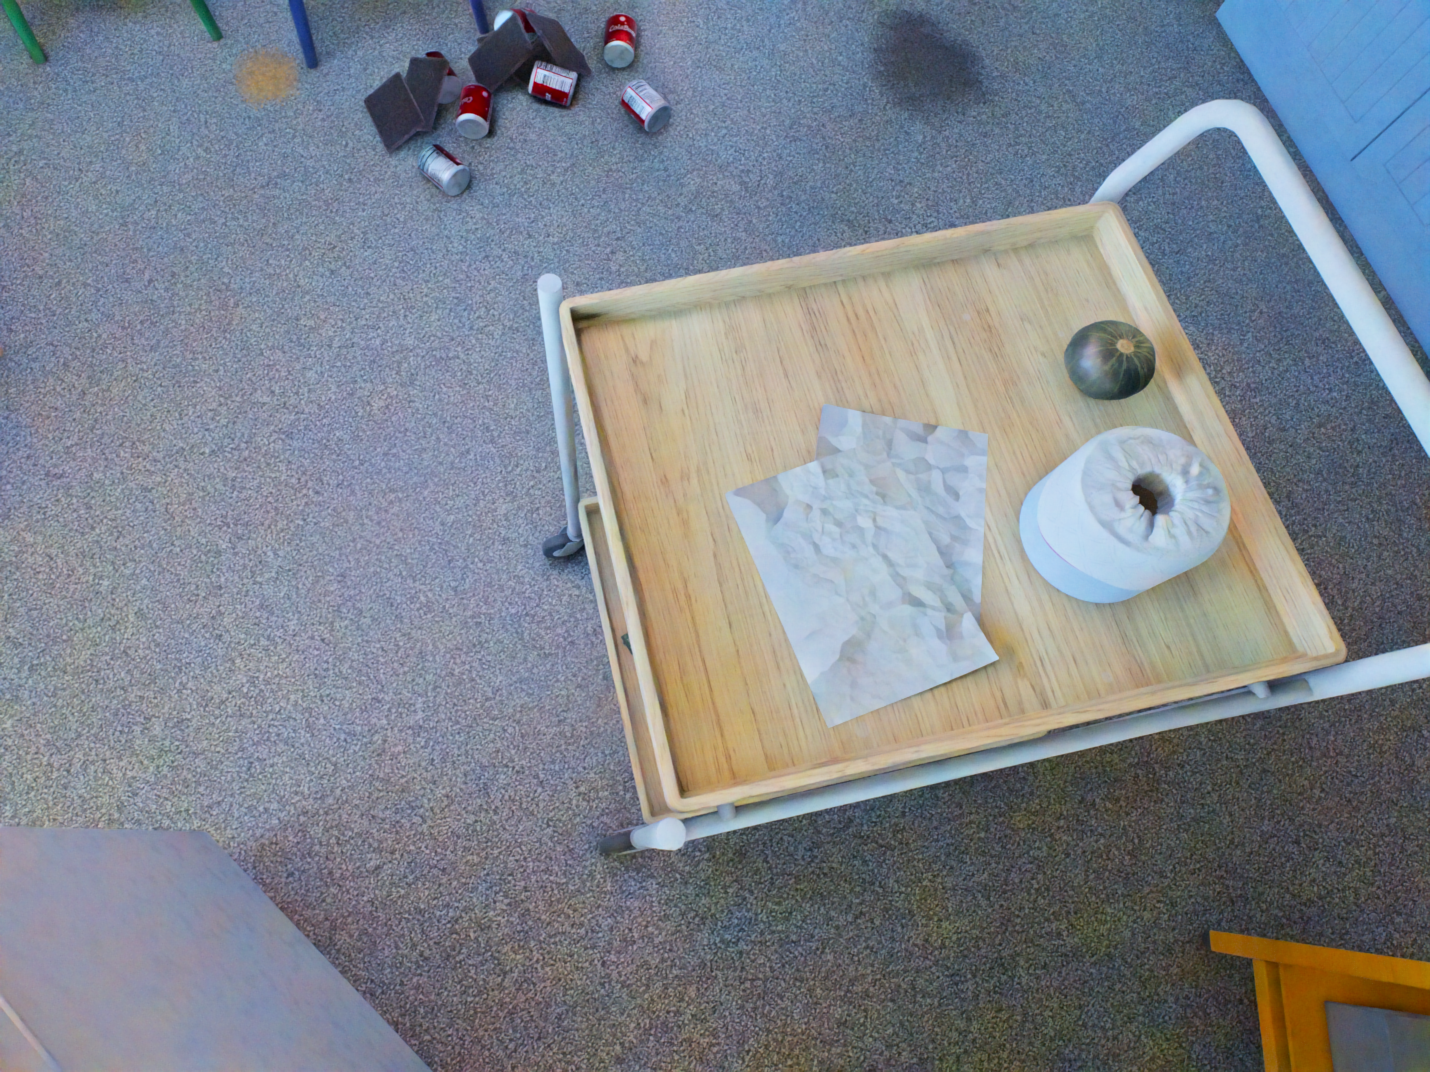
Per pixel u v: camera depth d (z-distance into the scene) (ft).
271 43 6.534
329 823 4.585
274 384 5.510
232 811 4.607
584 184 6.065
